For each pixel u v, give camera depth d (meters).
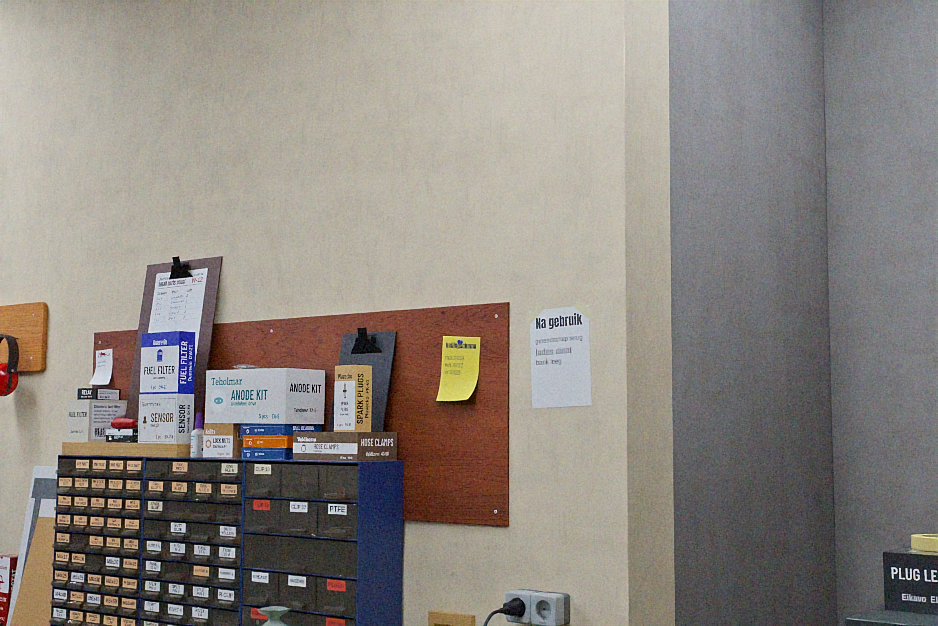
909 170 3.272
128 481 3.117
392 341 2.805
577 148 2.560
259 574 2.803
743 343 2.907
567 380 2.527
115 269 3.482
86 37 3.656
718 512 2.747
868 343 3.300
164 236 3.361
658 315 2.568
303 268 3.024
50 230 3.689
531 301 2.599
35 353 3.653
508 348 2.620
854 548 3.278
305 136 3.058
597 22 2.555
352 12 2.993
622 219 2.479
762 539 2.932
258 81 3.180
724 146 2.880
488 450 2.625
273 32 3.160
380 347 2.822
